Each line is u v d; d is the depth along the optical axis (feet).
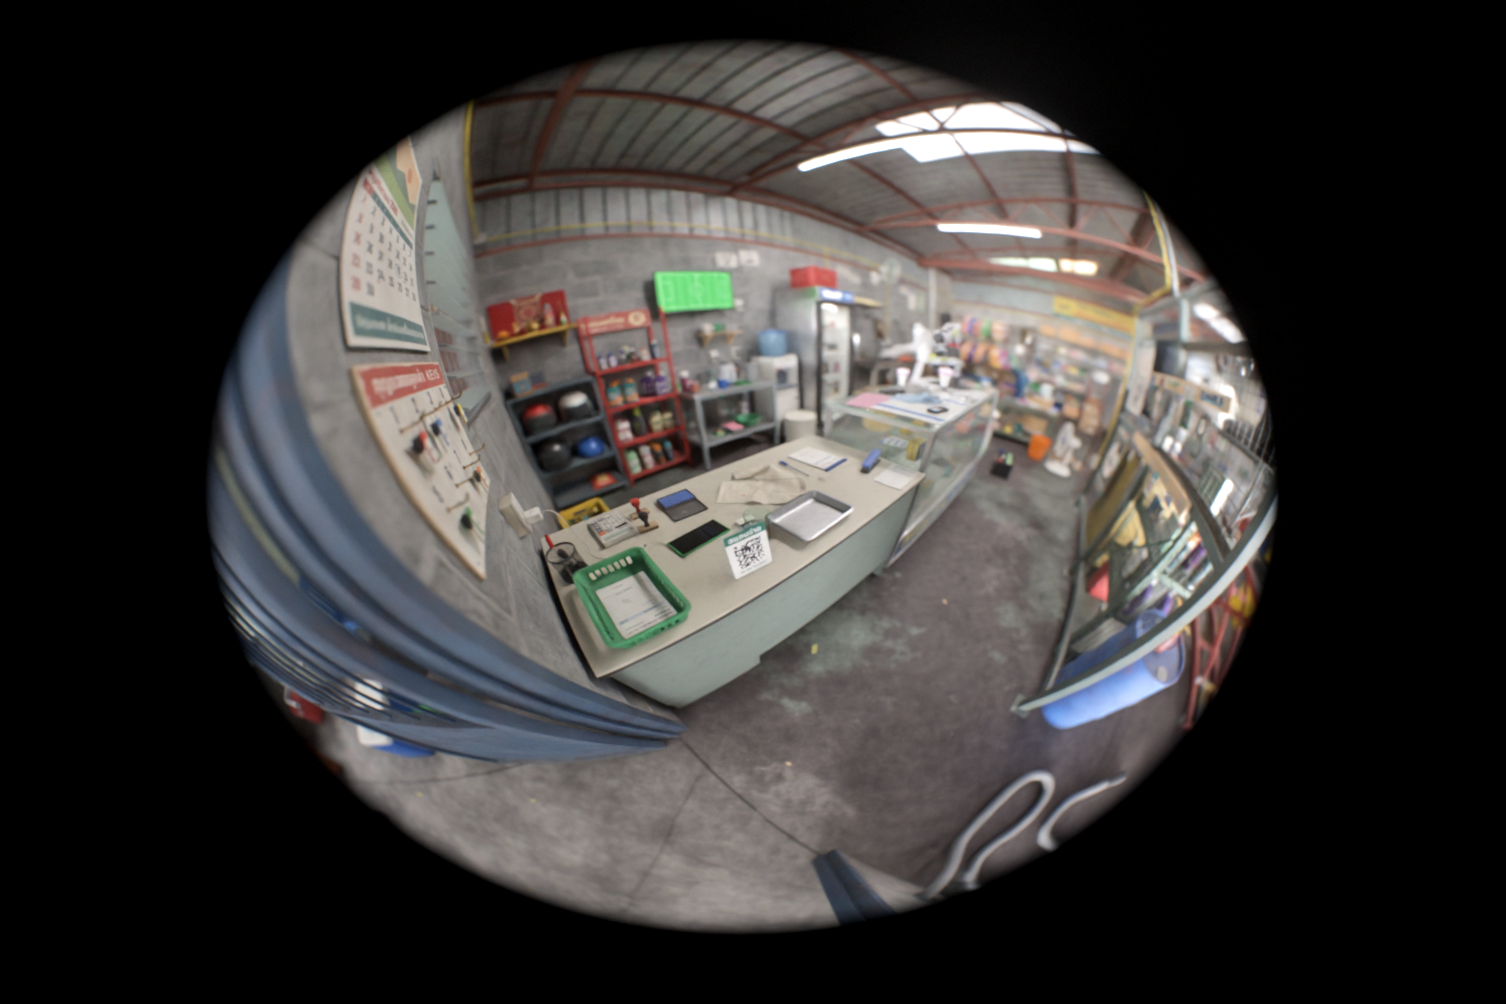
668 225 5.572
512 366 5.449
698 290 6.843
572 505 7.473
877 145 2.028
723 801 1.710
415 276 0.768
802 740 2.471
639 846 0.920
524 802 1.154
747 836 1.194
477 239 2.884
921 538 5.478
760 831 1.263
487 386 3.613
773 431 10.214
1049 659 2.469
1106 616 1.783
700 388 8.122
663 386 7.365
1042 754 1.121
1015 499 6.175
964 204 4.567
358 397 0.440
